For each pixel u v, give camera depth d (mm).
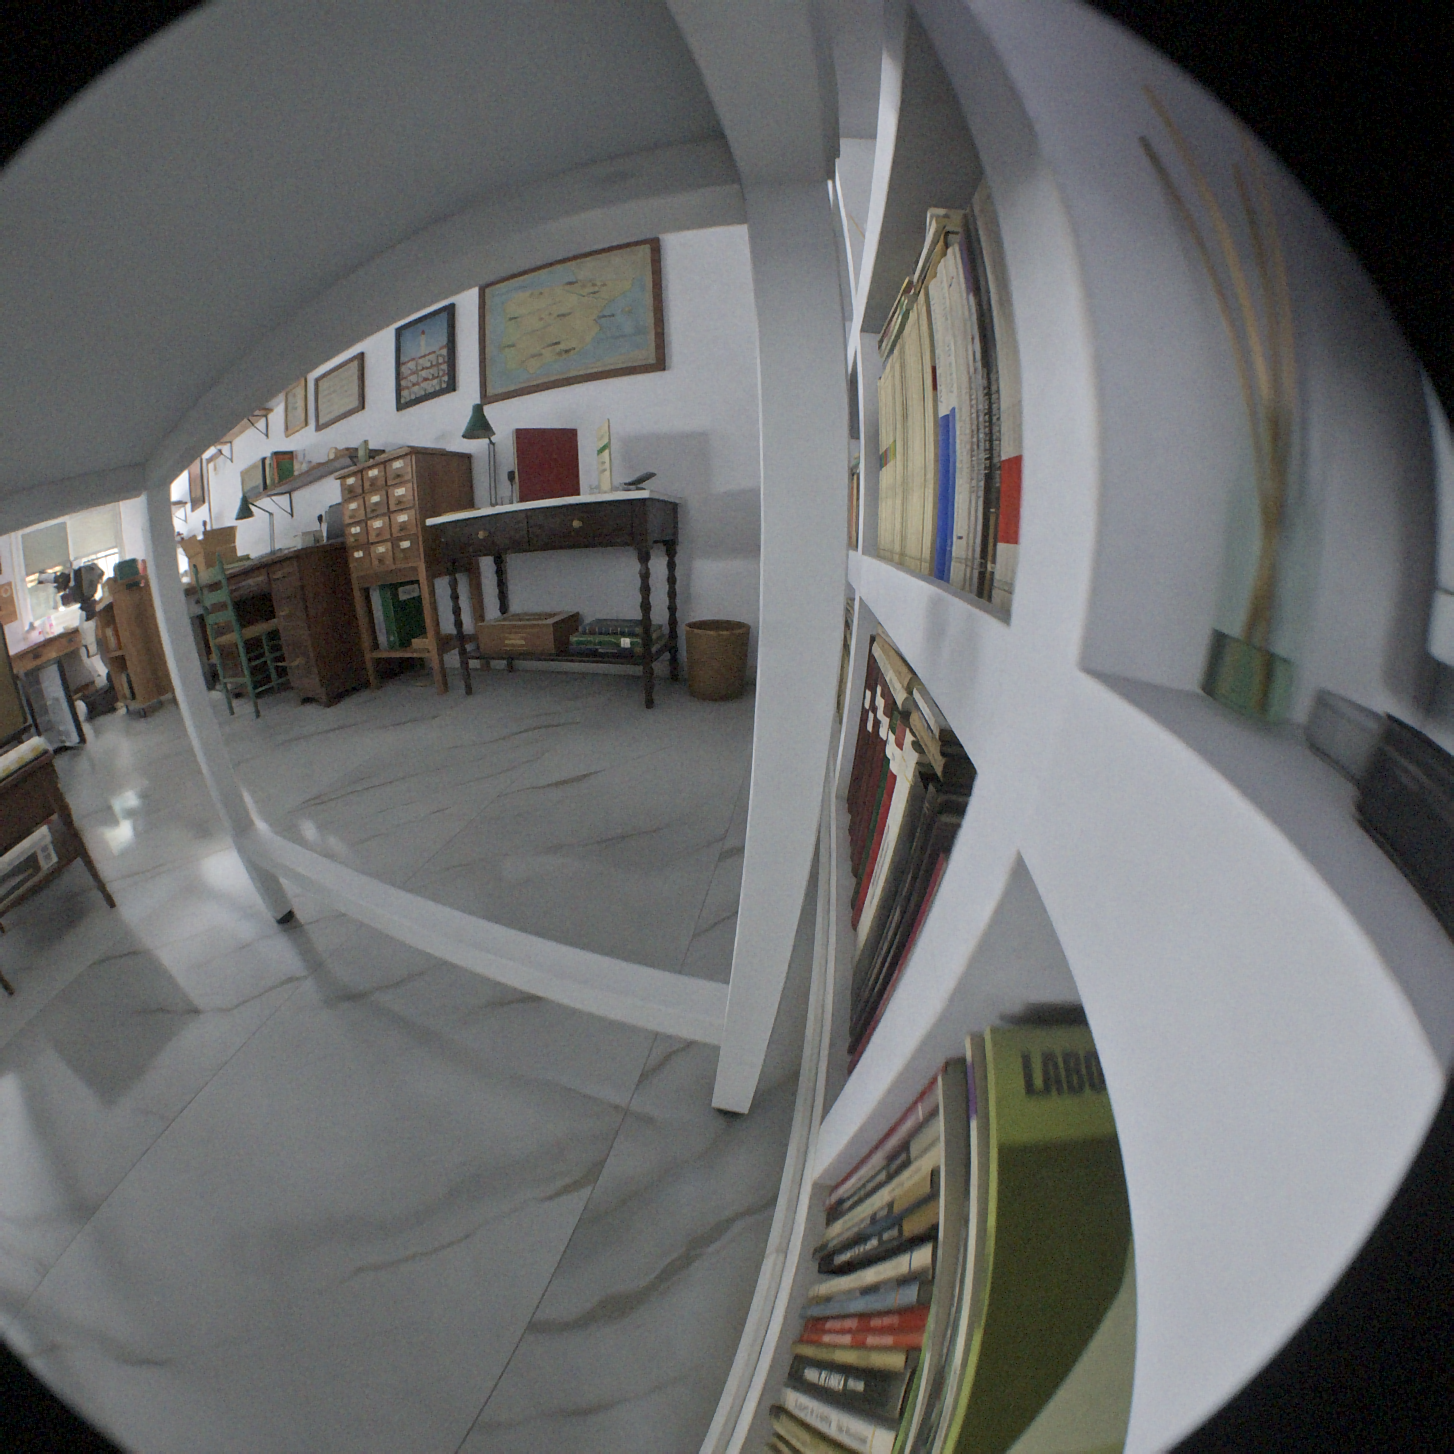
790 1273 249
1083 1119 109
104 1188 197
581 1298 292
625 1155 457
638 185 152
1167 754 69
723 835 1057
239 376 281
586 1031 628
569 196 163
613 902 879
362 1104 484
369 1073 531
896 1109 235
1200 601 86
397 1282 275
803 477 212
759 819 305
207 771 624
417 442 1972
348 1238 309
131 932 671
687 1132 483
